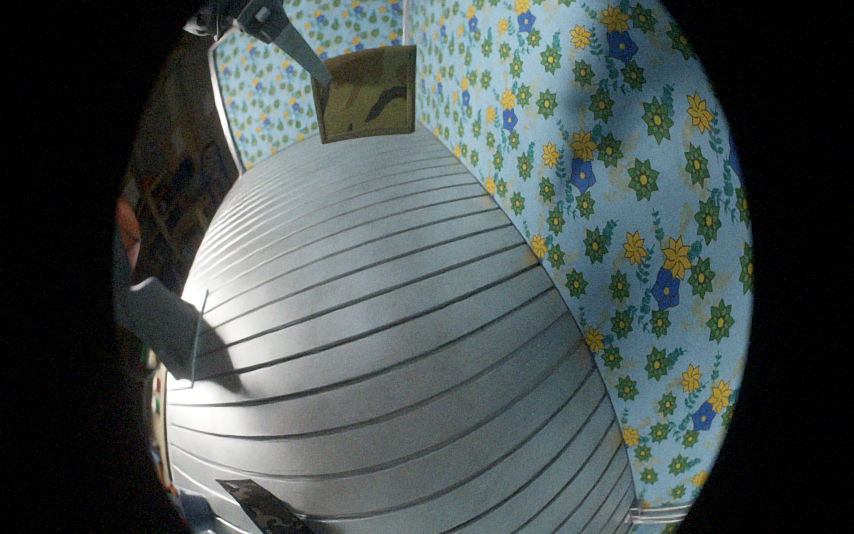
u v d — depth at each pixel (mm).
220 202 1050
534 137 311
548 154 293
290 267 361
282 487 136
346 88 142
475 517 161
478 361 285
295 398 234
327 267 366
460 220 458
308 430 203
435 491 179
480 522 149
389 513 156
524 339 305
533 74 240
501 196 480
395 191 514
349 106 157
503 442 217
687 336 71
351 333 297
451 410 244
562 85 197
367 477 183
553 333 310
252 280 333
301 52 82
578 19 89
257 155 745
